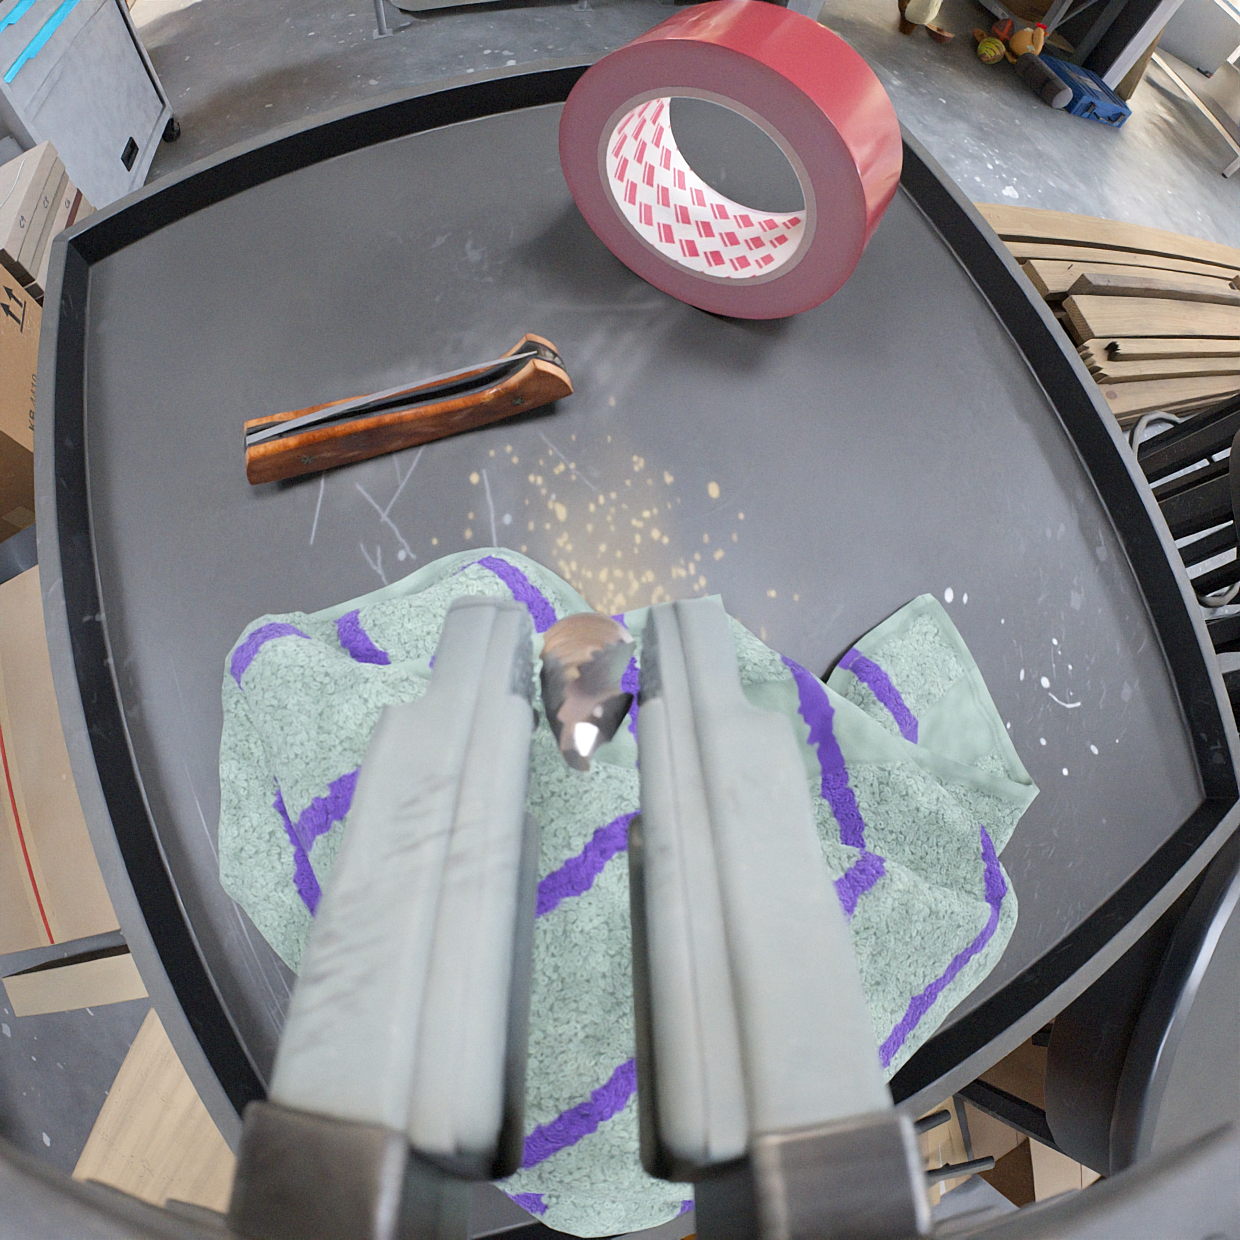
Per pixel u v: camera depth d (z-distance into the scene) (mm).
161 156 1133
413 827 55
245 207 240
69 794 614
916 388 254
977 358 264
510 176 256
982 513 244
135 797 180
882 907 146
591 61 253
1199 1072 215
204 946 176
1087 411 246
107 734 177
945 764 203
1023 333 263
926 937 149
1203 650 220
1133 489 236
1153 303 1136
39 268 627
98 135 798
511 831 58
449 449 224
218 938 178
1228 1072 216
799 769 63
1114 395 1074
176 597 201
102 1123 256
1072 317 1098
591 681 90
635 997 65
